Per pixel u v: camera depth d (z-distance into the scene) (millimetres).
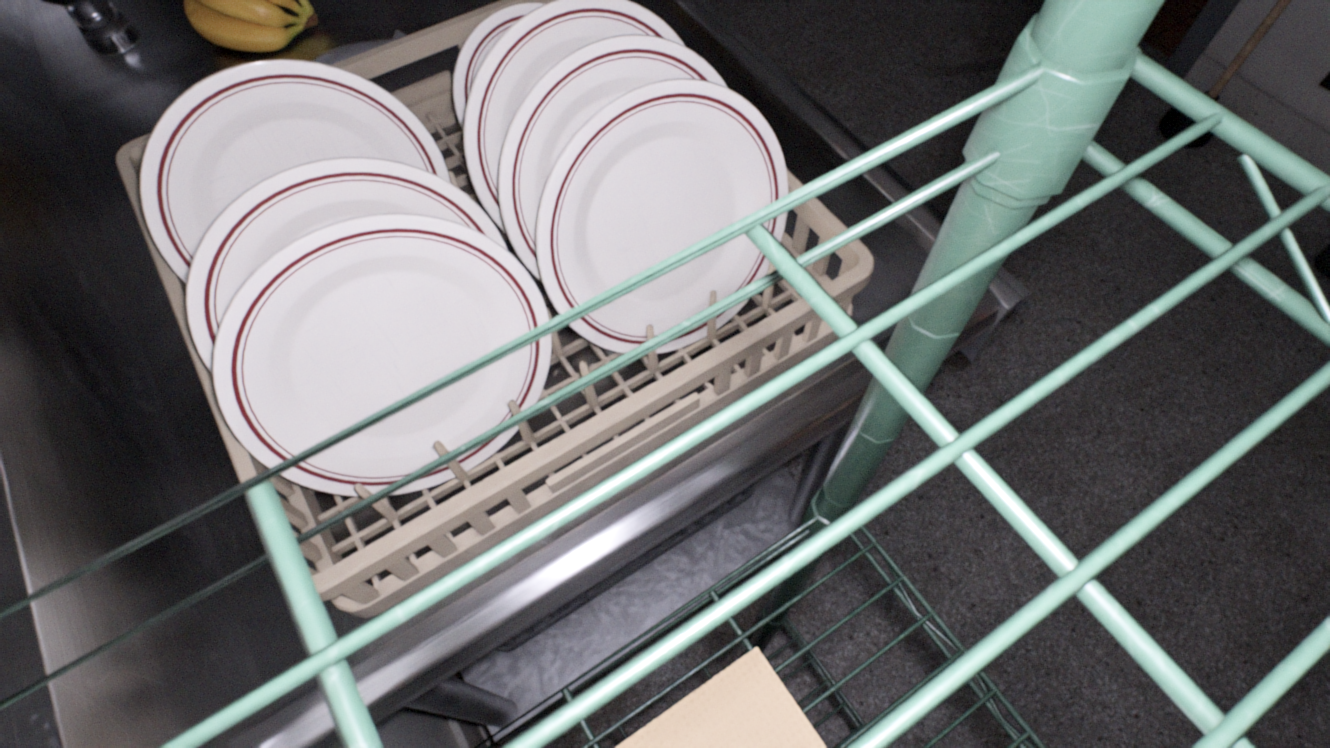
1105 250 1817
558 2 564
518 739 105
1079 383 1630
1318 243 1824
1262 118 1932
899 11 2296
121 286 708
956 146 1999
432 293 522
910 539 1456
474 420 584
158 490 545
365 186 508
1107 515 1477
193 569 527
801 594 466
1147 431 1570
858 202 703
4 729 317
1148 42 2215
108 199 764
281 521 125
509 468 505
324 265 466
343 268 475
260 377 480
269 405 492
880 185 671
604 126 514
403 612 113
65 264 614
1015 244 149
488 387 580
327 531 577
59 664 350
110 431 526
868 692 1316
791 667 1338
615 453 579
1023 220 223
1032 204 213
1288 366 1648
